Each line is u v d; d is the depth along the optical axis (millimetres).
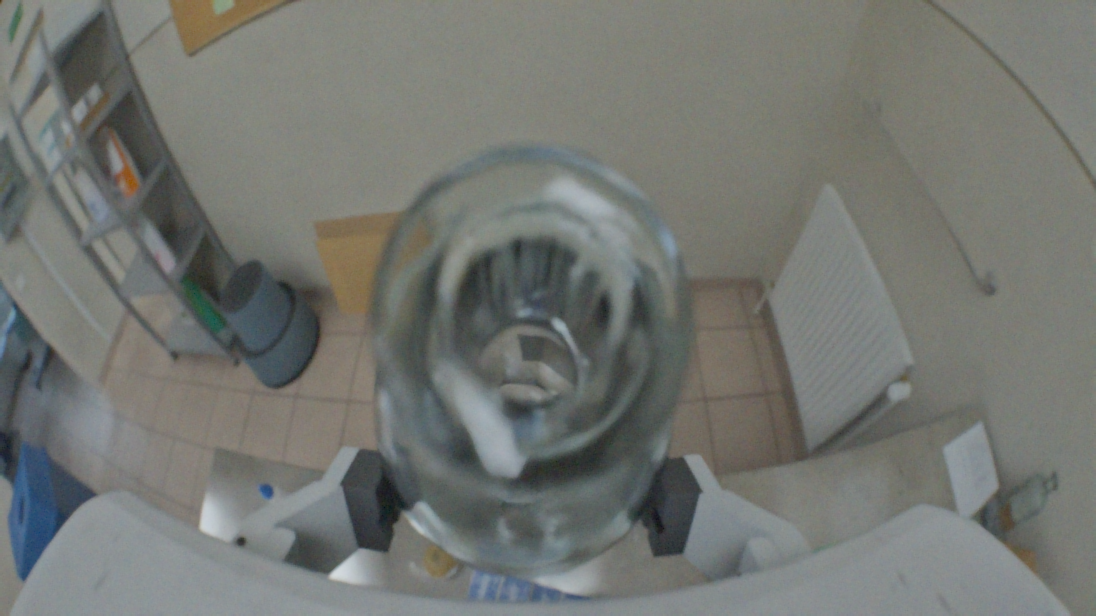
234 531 418
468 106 1122
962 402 553
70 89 529
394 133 1171
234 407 1459
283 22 809
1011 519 275
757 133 1165
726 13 872
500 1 879
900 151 689
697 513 83
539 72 1047
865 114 875
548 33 956
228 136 1054
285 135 1109
